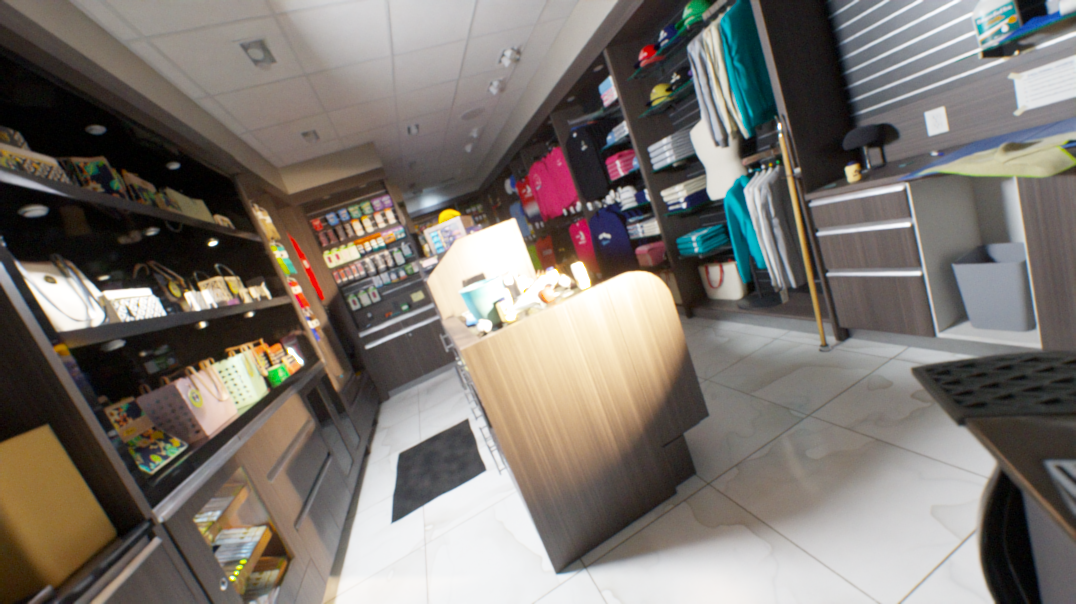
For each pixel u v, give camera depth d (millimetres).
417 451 2793
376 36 2463
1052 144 1148
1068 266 1296
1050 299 1363
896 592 983
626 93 3021
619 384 1442
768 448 1599
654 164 3059
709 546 1286
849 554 1107
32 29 1248
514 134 5161
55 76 1368
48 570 780
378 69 2840
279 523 1517
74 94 1435
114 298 1249
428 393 4031
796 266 2191
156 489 1064
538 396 1343
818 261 2083
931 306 1708
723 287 3092
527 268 2214
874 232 1779
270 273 2760
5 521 752
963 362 807
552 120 4143
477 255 2121
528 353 1324
